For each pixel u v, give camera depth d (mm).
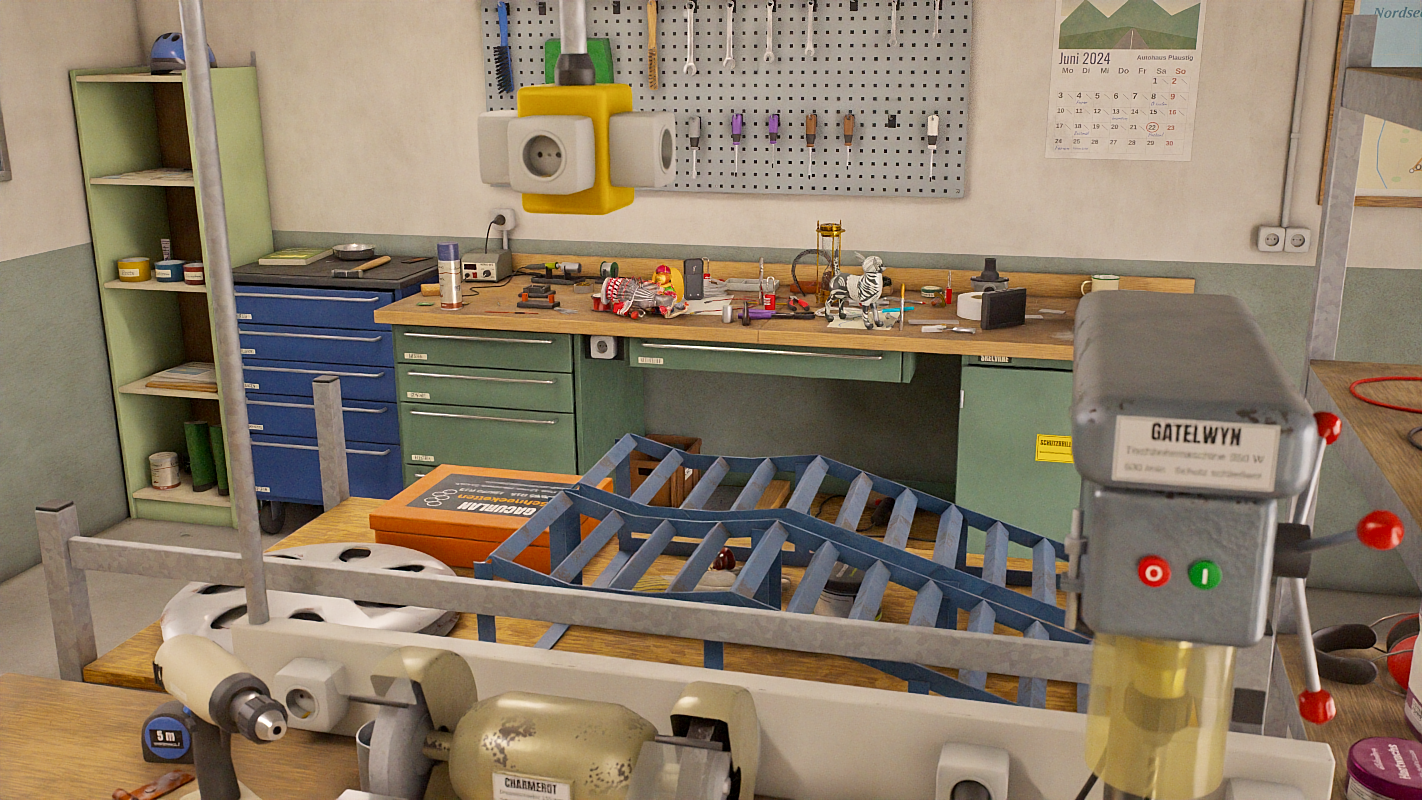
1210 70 3862
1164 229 4014
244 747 1563
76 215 4523
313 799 1455
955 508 1979
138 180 4475
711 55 4214
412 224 4683
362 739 1437
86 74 4481
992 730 1357
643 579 1938
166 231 4929
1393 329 3918
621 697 1466
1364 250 3882
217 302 1475
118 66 4674
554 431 4016
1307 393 1662
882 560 1728
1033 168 4068
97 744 1573
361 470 4446
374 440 4401
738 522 1768
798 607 1542
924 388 4346
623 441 2050
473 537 2054
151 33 4757
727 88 4228
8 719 1633
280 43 4632
